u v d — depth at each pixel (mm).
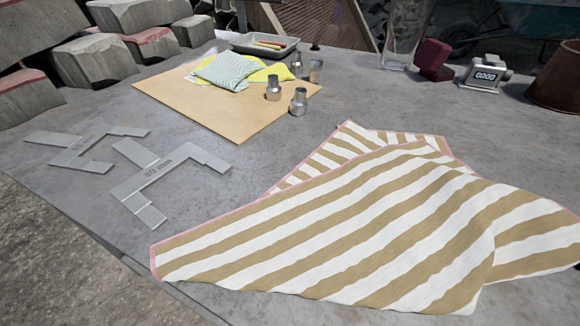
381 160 311
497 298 202
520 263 213
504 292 205
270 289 201
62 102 447
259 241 240
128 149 344
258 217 261
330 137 358
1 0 376
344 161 321
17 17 395
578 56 365
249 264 219
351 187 287
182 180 305
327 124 391
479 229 215
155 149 351
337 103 440
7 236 1144
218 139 366
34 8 408
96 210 273
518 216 225
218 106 430
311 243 238
